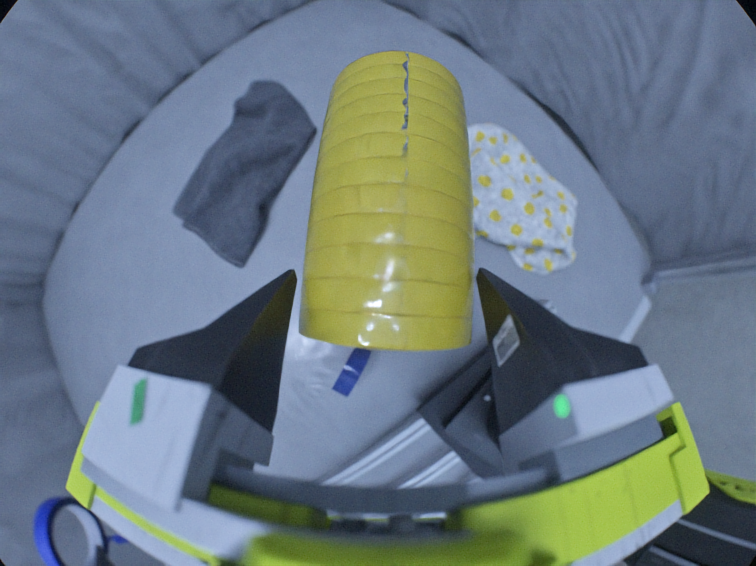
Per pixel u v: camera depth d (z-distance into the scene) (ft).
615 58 0.514
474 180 0.889
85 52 0.383
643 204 0.883
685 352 1.247
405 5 1.089
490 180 0.860
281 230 1.025
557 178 1.025
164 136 1.070
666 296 1.297
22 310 0.814
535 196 0.961
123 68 0.691
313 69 1.072
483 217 0.907
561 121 1.328
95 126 0.818
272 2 0.969
